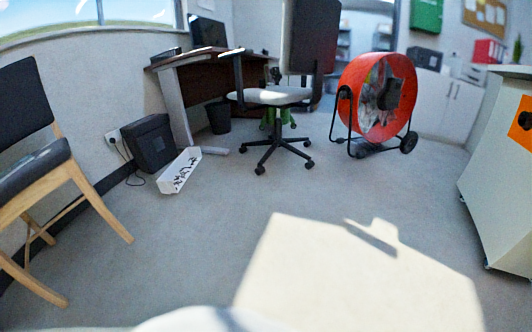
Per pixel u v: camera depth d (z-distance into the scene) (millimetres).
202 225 654
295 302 399
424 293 338
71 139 580
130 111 924
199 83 1338
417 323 271
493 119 390
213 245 574
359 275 445
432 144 1297
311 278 459
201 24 1101
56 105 457
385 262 465
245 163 1072
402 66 857
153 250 536
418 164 987
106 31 574
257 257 534
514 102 245
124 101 861
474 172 513
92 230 573
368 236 568
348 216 664
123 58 754
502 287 205
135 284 410
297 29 482
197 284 444
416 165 976
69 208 436
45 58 319
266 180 910
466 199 536
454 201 642
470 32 780
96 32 521
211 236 608
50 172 264
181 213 710
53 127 408
